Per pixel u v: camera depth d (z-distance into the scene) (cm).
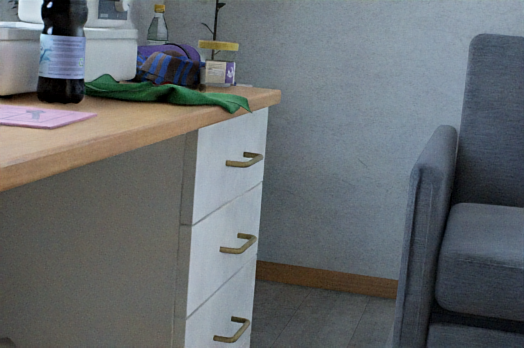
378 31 276.0
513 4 264.7
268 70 286.5
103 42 128.5
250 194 146.7
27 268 125.0
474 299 180.5
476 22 268.2
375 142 281.2
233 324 145.7
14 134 79.3
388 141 280.2
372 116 280.3
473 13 268.1
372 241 286.1
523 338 180.1
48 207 122.7
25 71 107.1
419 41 273.3
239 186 139.2
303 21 281.4
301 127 286.5
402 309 184.3
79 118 91.3
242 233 141.4
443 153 198.5
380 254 286.0
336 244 289.2
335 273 290.2
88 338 124.1
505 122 236.9
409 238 182.1
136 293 121.3
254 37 286.1
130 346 122.7
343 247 288.7
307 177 288.4
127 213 119.9
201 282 125.0
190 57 239.3
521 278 177.5
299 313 264.9
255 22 285.3
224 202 131.8
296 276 293.4
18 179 68.0
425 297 184.0
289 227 292.3
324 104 283.6
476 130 239.0
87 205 121.2
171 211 118.3
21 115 90.1
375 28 276.1
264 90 148.9
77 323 124.2
